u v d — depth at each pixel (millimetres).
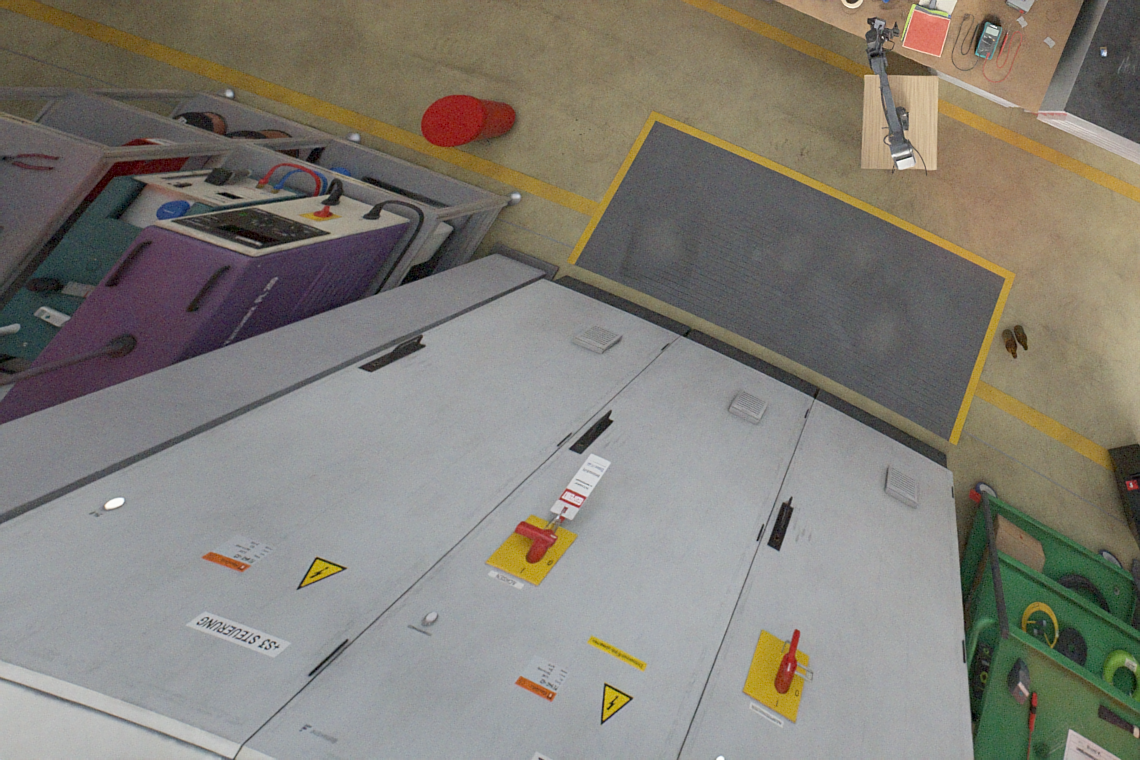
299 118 3528
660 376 2779
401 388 2250
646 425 2469
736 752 1634
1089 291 3366
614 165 3478
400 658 1560
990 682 2350
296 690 1464
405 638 1596
